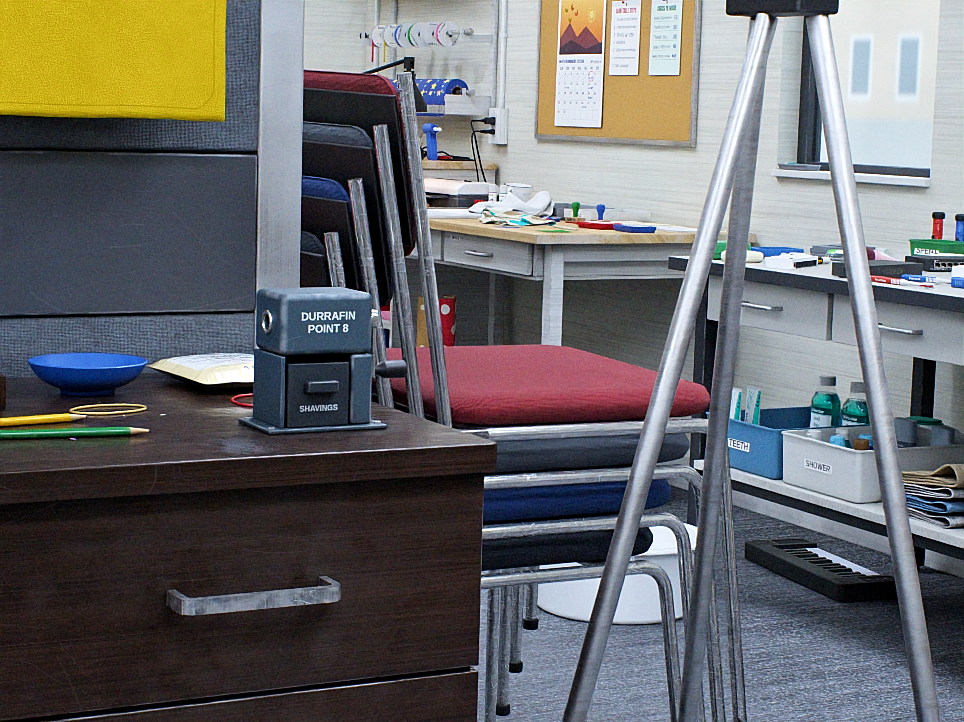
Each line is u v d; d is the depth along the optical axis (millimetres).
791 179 5386
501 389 2467
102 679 1556
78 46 1891
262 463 1575
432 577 1681
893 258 4451
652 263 5486
